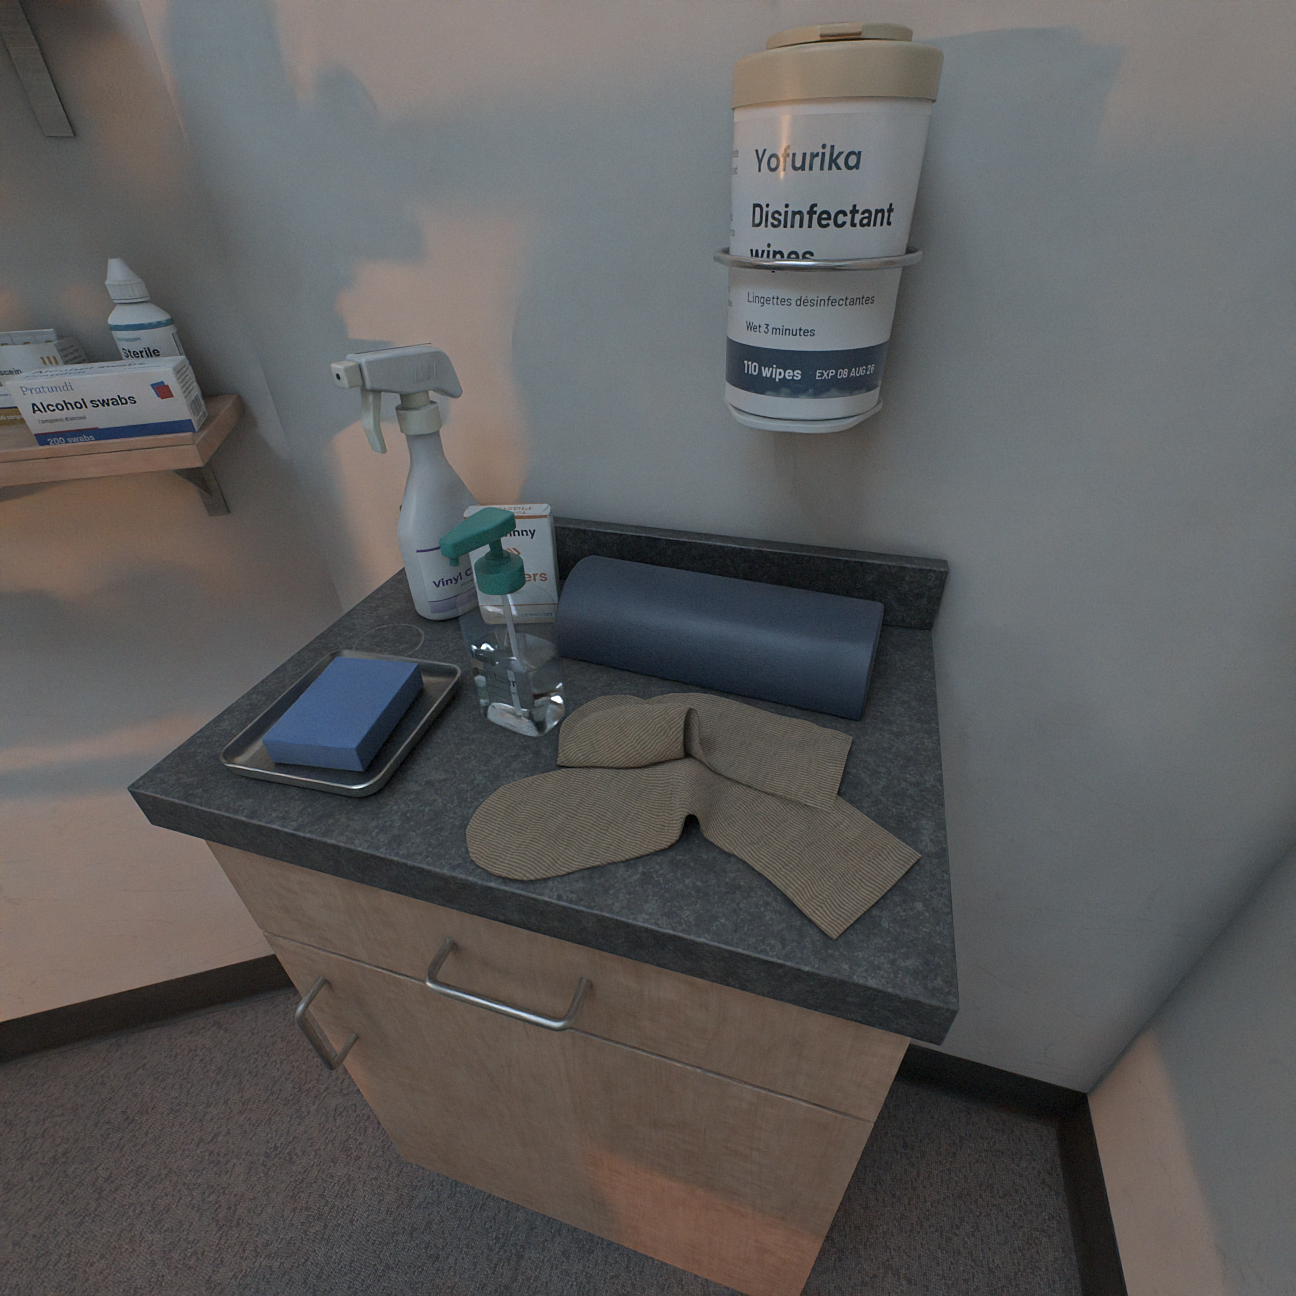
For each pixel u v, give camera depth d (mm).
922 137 348
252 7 481
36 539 679
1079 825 673
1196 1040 709
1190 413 455
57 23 495
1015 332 458
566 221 500
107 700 793
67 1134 991
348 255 563
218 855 509
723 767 437
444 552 382
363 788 421
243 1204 919
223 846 497
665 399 553
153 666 785
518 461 626
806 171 341
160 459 526
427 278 554
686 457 576
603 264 509
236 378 649
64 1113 1014
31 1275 863
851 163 336
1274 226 392
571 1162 677
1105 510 504
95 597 725
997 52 385
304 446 689
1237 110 371
